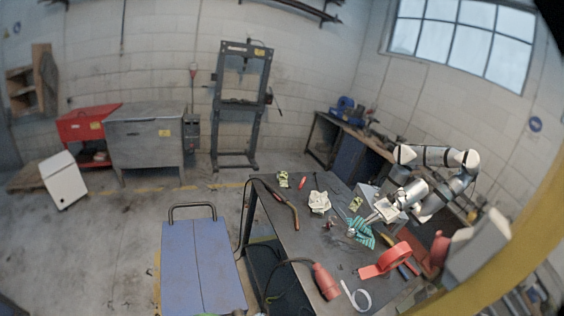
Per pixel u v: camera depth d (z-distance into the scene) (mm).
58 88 1349
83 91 1579
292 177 1112
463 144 1322
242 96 2525
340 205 950
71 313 653
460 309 170
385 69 2201
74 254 1024
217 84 2016
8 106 924
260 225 1848
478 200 1166
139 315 884
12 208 949
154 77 1928
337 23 2137
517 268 86
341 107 2890
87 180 1791
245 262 1465
